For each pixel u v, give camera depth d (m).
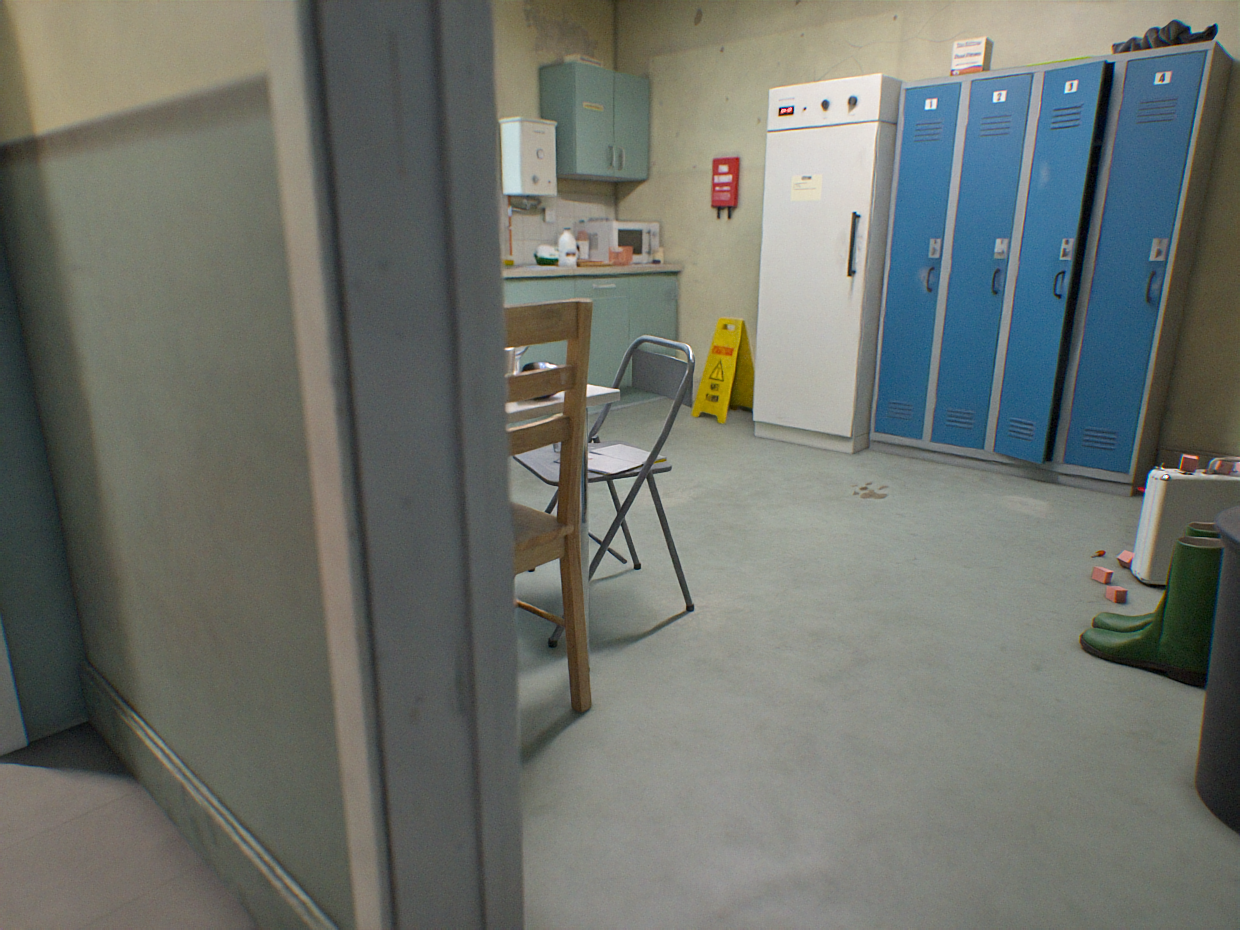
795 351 4.256
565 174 5.057
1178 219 3.199
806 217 4.066
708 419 4.995
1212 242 3.503
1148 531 2.574
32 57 1.257
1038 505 3.393
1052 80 3.380
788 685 2.009
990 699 1.955
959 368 3.873
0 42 1.347
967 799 1.605
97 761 1.713
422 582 0.920
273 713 1.129
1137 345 3.372
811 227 4.058
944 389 3.941
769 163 4.144
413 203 0.824
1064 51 3.727
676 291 5.455
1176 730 1.839
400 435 0.862
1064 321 3.461
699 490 3.573
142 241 1.108
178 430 1.160
